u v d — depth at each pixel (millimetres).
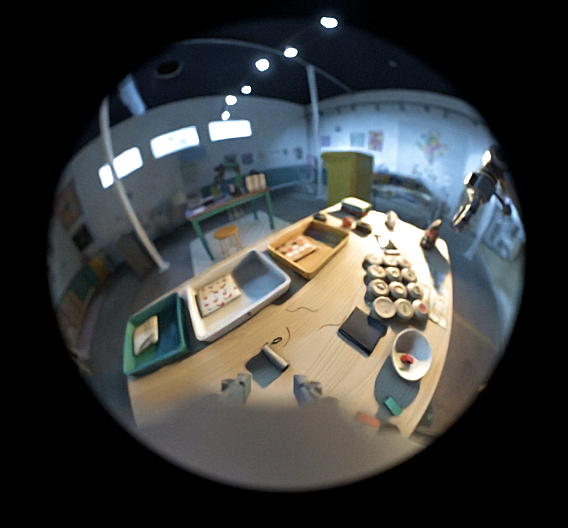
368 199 2151
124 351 142
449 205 2087
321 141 4695
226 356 233
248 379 83
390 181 1871
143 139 1498
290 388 177
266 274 428
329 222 678
